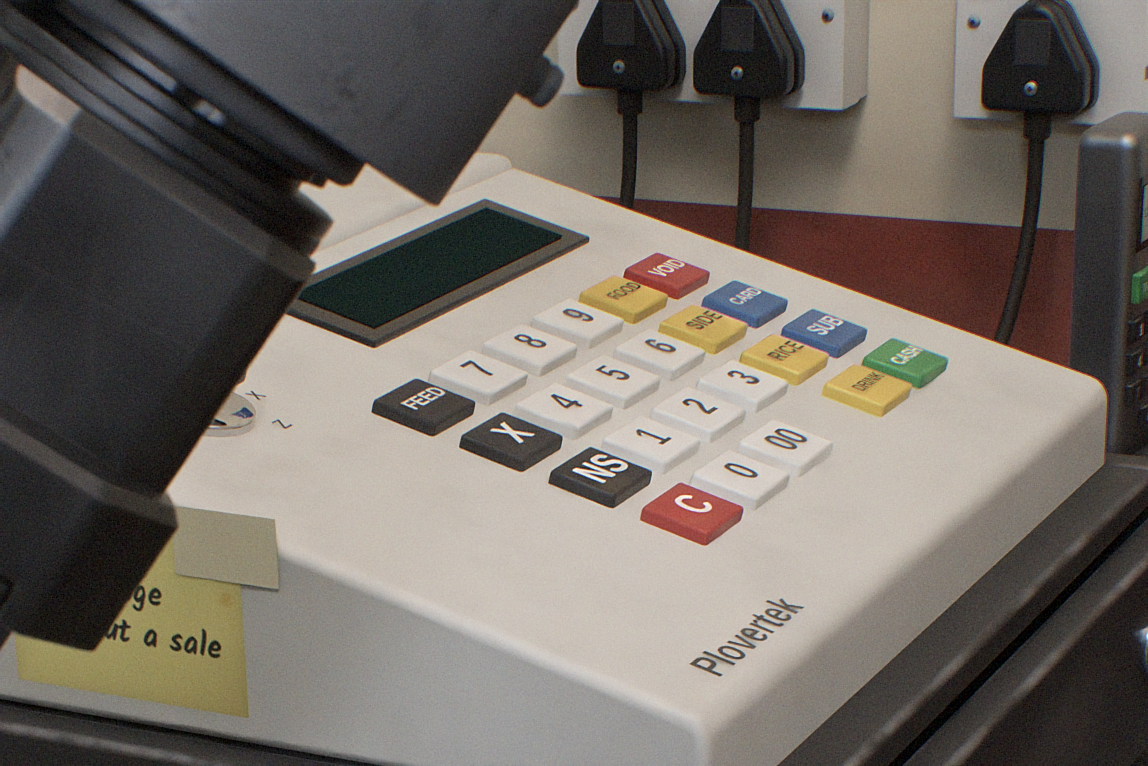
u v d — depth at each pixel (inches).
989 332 57.92
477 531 32.24
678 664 30.43
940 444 36.97
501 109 17.69
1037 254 56.95
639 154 59.90
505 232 40.31
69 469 16.22
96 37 16.83
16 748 33.09
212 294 16.70
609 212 42.14
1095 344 47.89
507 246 39.85
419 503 32.58
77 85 16.70
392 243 39.16
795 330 39.00
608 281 39.22
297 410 34.11
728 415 36.01
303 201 17.93
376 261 38.43
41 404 16.70
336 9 16.28
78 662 32.84
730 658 30.72
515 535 32.34
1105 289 47.50
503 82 17.35
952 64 56.40
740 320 39.28
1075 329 48.01
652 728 29.74
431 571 31.19
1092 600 37.18
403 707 31.06
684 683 30.09
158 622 32.14
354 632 31.01
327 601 31.04
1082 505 38.85
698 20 56.85
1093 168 46.93
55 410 16.73
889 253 58.27
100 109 16.70
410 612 30.61
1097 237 47.27
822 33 55.85
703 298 39.44
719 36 55.75
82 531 16.32
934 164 57.24
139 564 16.95
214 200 16.63
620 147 60.03
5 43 16.86
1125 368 47.91
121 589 16.97
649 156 59.82
